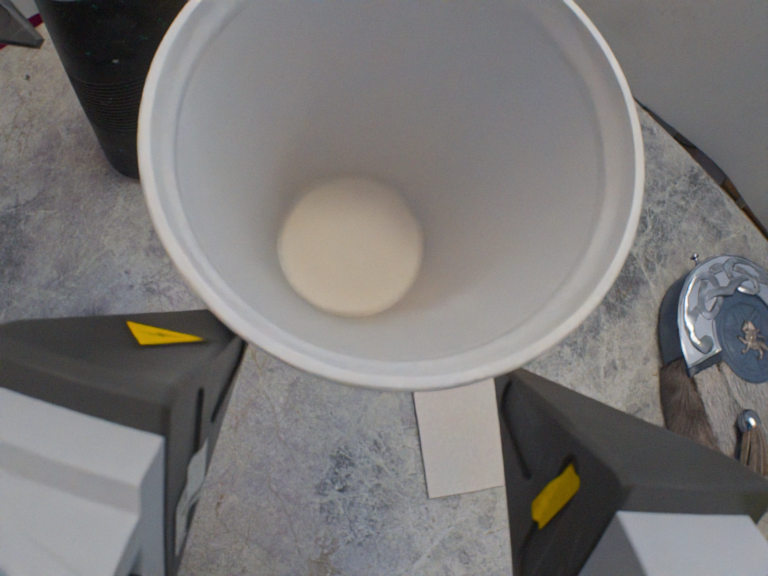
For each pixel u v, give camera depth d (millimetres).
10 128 436
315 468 372
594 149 105
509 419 103
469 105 139
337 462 376
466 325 115
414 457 383
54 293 390
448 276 165
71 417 52
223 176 124
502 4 106
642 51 494
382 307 194
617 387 420
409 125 162
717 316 406
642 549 53
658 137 521
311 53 127
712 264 424
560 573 66
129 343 67
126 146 381
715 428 379
